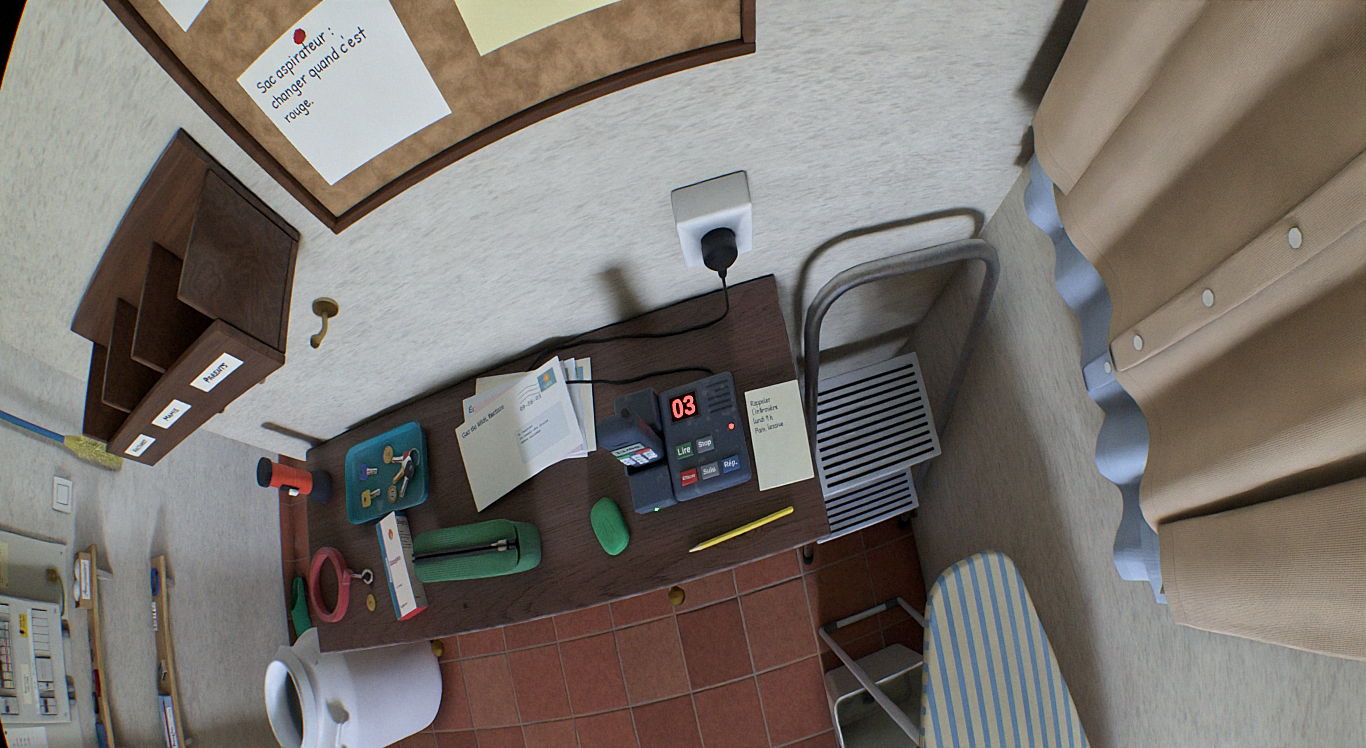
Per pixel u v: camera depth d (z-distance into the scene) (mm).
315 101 196
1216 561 266
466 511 613
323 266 333
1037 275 622
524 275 500
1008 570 549
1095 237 381
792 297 784
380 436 610
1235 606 244
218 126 158
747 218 482
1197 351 281
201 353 187
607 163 403
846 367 1257
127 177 107
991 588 545
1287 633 190
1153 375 337
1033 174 508
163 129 118
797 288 760
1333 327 153
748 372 660
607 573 604
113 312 150
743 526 615
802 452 632
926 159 533
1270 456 208
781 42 342
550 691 1305
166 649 533
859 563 1406
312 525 594
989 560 552
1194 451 293
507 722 1276
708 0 277
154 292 161
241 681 879
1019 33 367
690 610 1372
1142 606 478
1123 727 515
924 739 510
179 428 225
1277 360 209
